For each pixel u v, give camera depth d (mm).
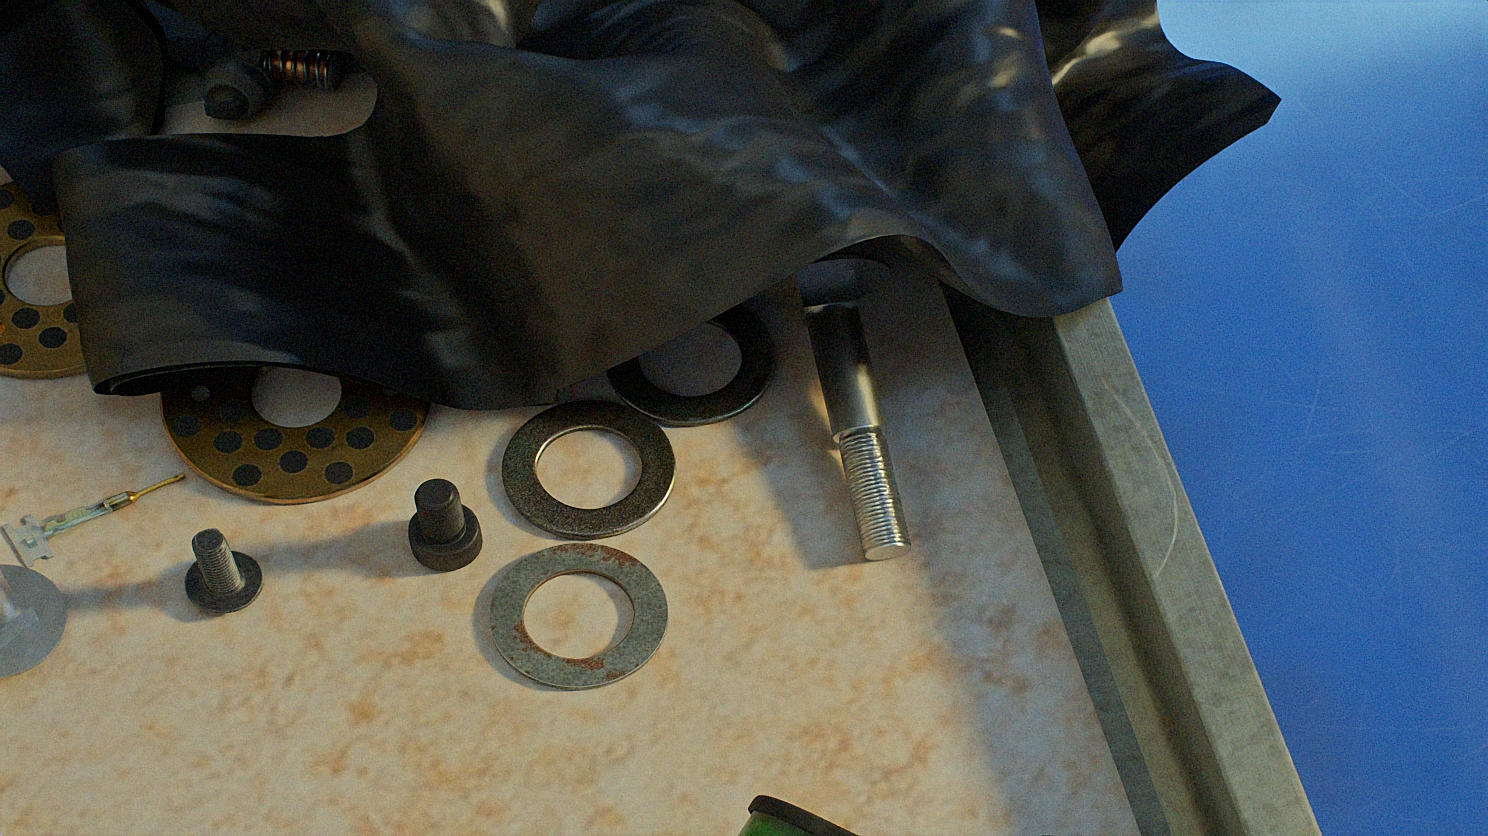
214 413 574
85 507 567
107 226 573
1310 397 1394
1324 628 1334
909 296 591
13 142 594
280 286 568
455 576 560
